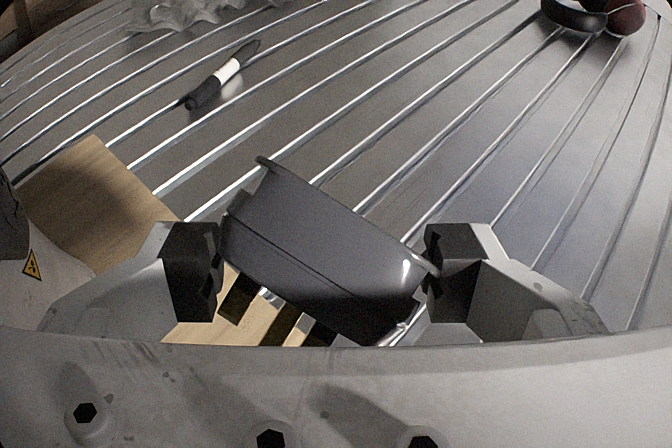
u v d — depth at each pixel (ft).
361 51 1.574
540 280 0.266
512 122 1.363
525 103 1.431
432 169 1.217
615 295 0.986
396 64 1.529
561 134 1.381
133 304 0.266
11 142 1.264
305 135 1.291
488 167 1.231
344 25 1.694
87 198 1.052
